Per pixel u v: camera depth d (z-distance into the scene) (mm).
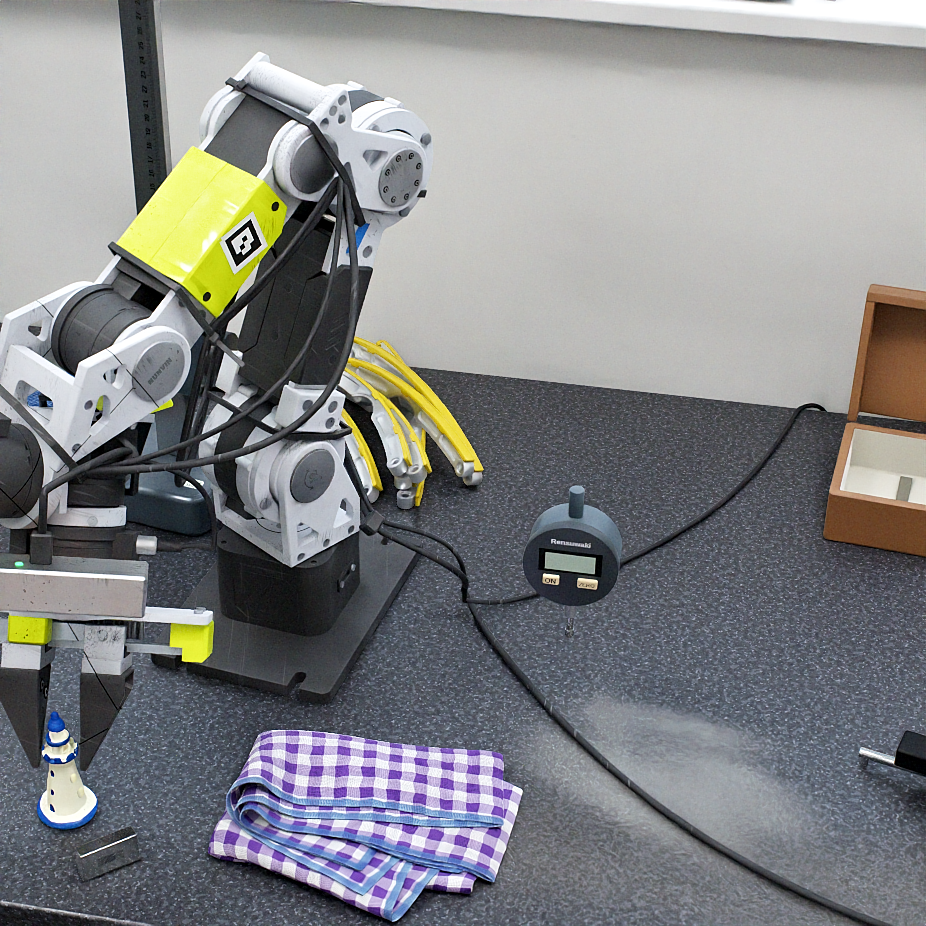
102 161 1588
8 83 1565
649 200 1515
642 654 1283
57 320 1101
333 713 1231
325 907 1092
